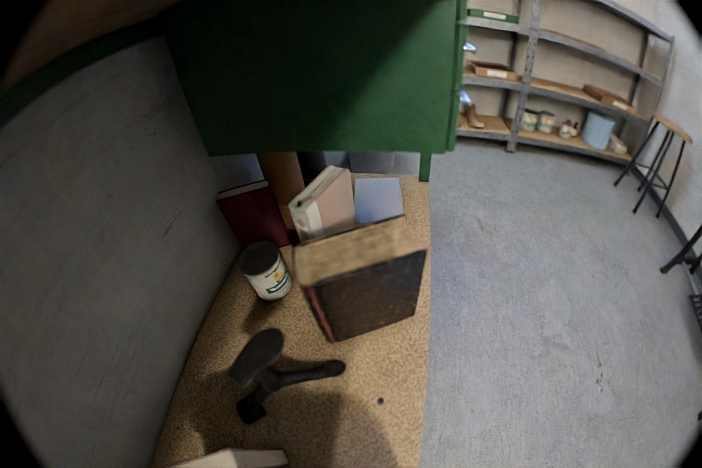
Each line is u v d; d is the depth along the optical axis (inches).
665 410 13.92
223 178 27.57
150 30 11.81
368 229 18.35
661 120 26.51
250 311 25.10
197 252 24.31
